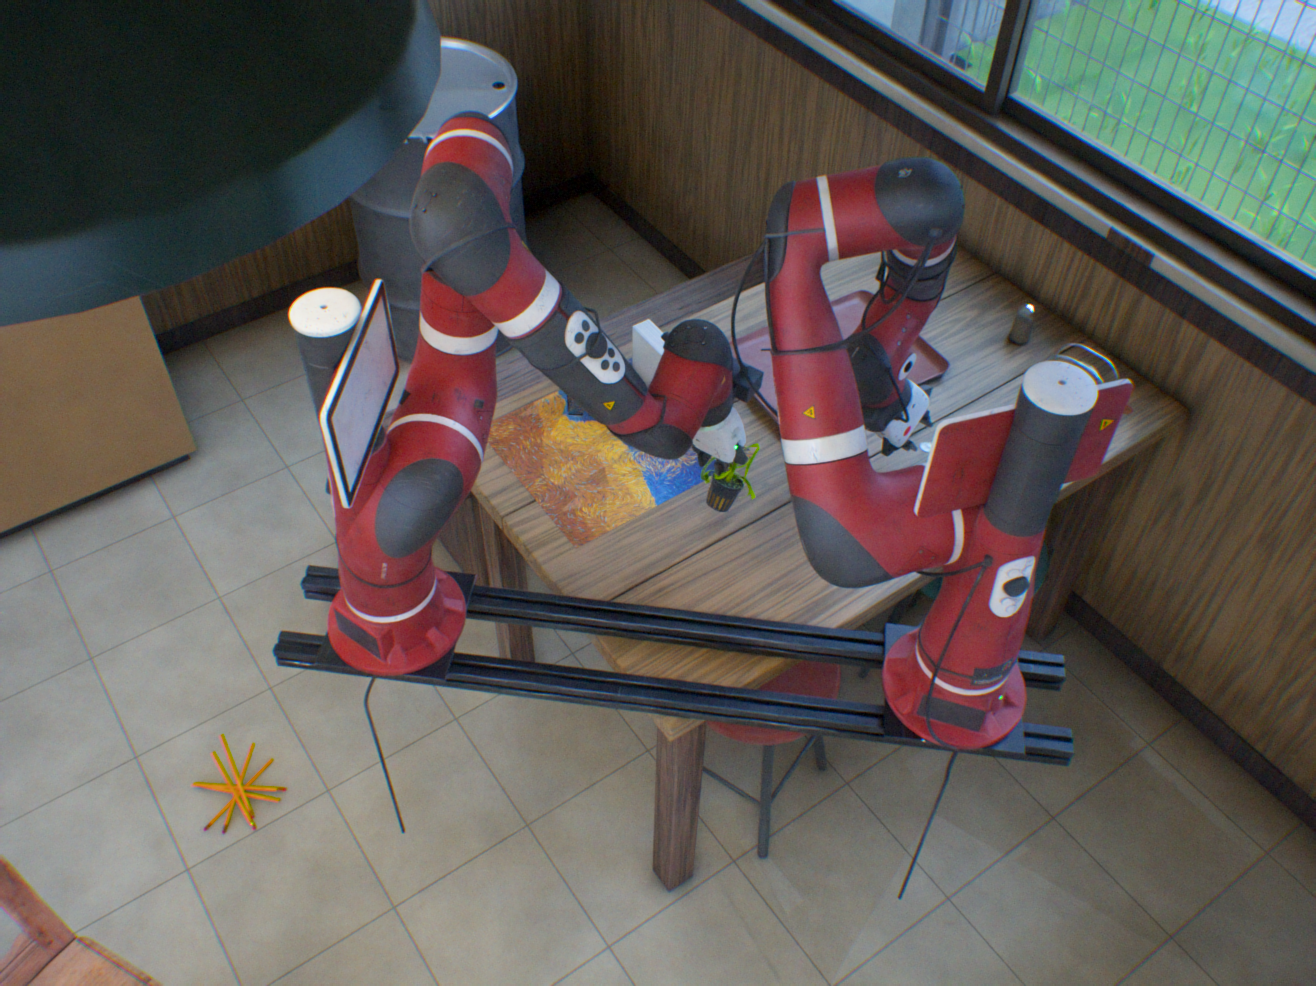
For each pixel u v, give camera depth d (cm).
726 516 206.1
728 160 321.7
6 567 287.0
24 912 170.6
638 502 207.9
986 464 142.7
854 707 176.3
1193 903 235.7
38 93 29.9
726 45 301.1
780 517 206.1
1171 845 243.8
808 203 144.2
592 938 229.3
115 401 280.4
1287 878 239.5
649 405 151.0
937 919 232.8
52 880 235.4
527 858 239.9
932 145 254.8
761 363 232.0
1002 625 158.2
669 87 330.7
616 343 281.1
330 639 181.4
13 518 284.0
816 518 151.1
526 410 222.6
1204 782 253.4
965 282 250.3
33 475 279.9
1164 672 263.5
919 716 173.4
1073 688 268.6
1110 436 147.1
